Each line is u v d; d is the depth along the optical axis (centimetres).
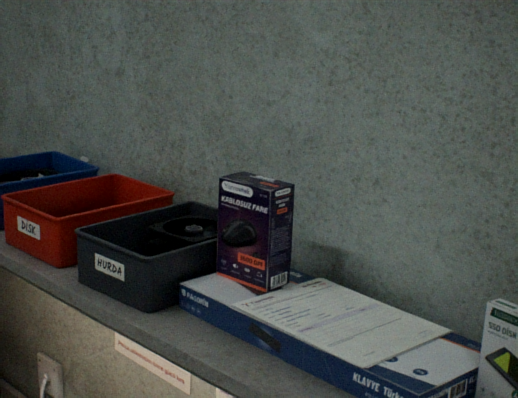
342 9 114.4
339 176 119.8
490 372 93.3
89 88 158.0
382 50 111.1
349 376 96.7
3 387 199.1
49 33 164.5
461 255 107.9
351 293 114.5
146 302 115.1
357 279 120.6
